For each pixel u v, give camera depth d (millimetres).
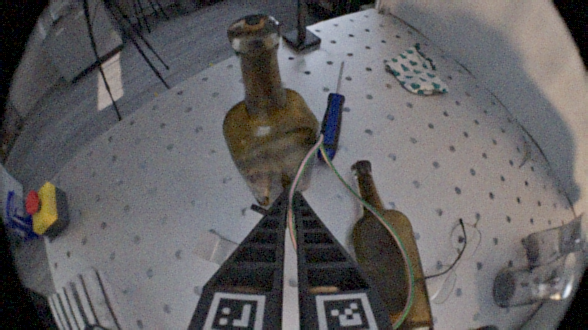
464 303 227
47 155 1299
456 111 362
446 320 220
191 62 1670
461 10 341
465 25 356
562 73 204
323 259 106
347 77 389
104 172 303
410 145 328
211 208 284
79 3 1134
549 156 316
